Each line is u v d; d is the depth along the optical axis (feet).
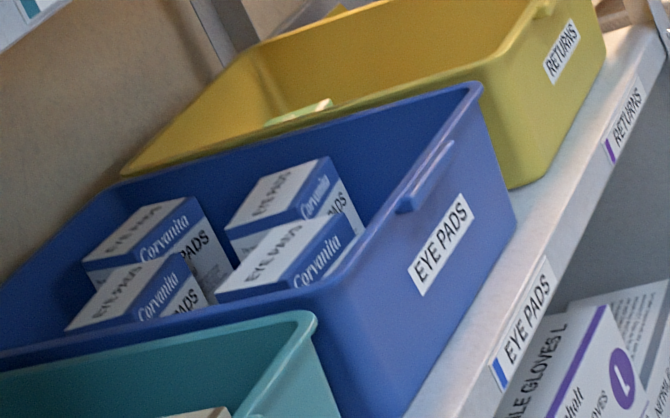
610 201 5.076
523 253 3.437
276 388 2.568
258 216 3.438
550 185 3.725
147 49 4.957
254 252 3.233
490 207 3.446
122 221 4.113
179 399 2.921
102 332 3.095
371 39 4.711
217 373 2.851
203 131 4.559
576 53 4.137
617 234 5.128
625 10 4.735
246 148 3.850
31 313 3.763
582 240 5.192
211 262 3.828
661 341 4.480
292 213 3.394
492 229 3.439
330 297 2.834
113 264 3.680
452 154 3.197
